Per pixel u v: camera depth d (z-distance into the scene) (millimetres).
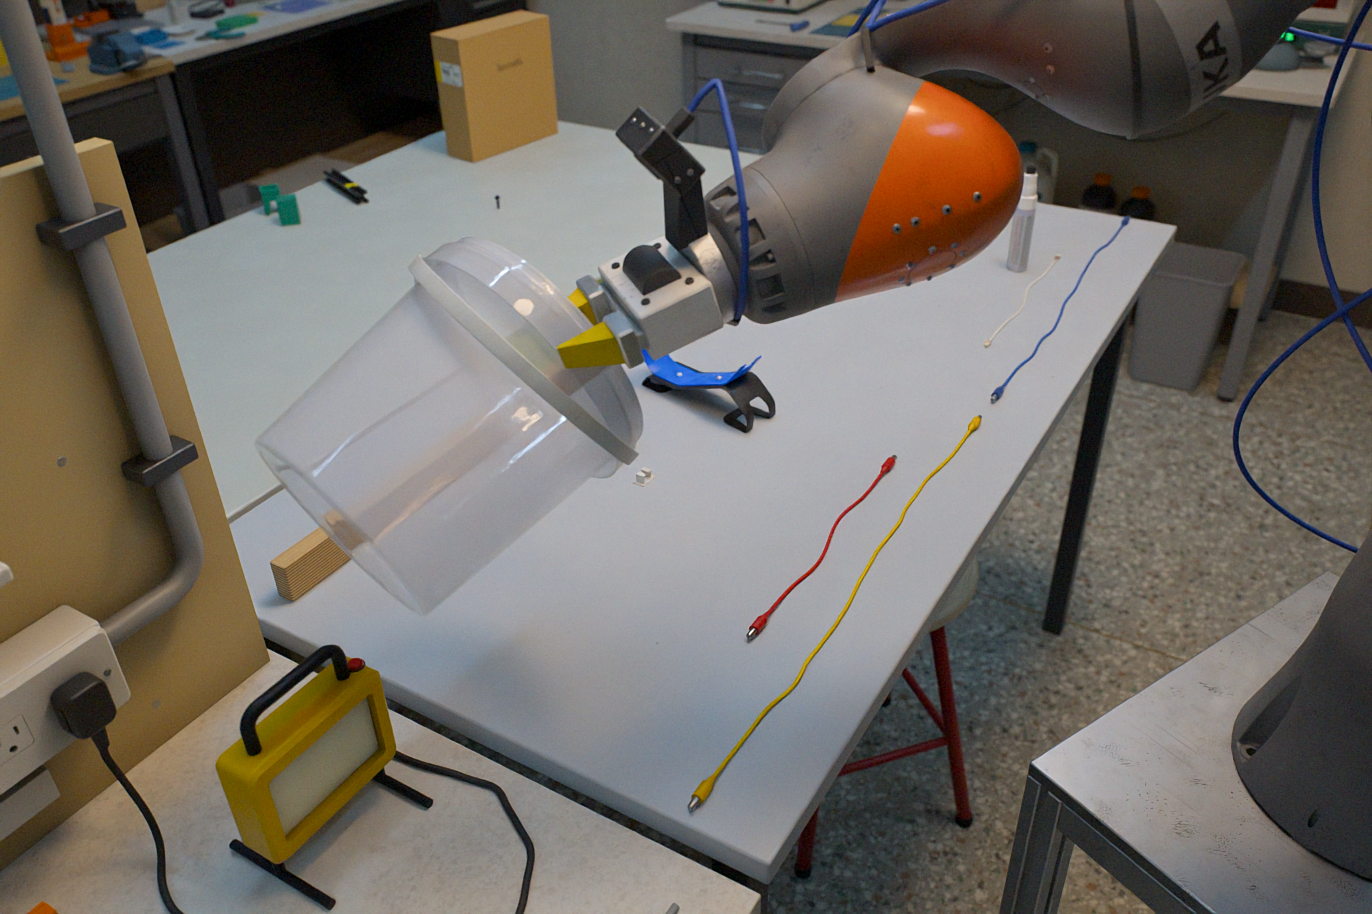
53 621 790
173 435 845
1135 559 2279
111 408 797
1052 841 1051
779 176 715
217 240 1753
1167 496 2454
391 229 1771
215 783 886
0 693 734
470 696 928
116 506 822
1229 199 3082
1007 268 1586
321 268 1654
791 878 1684
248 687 972
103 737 787
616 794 846
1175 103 701
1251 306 2624
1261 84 2390
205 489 887
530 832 839
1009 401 1292
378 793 873
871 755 1875
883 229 711
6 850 822
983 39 735
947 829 1749
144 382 788
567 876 807
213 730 932
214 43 2906
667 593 1029
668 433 1255
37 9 3104
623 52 3863
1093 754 1044
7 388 730
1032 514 2413
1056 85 722
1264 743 1029
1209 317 2683
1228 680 1118
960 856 1708
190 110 2932
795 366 1373
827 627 986
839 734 884
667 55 3779
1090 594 2194
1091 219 1730
